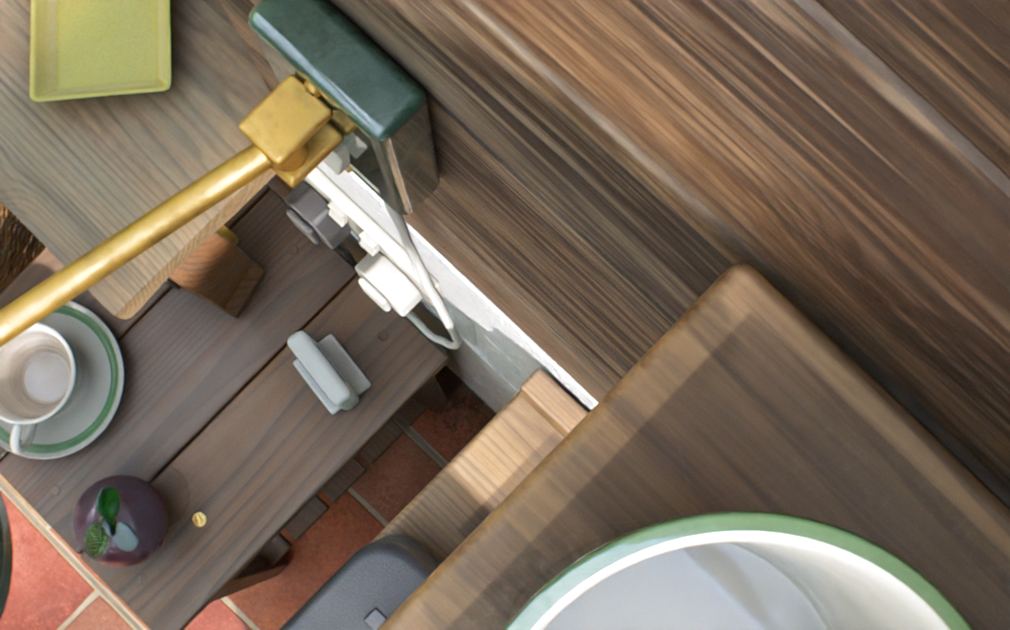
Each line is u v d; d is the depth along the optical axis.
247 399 1.132
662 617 0.263
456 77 0.364
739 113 0.225
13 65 0.760
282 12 0.404
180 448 1.126
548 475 0.270
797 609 0.263
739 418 0.271
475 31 0.310
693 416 0.271
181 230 0.746
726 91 0.221
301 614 0.703
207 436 1.127
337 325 1.141
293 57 0.403
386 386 1.134
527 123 0.344
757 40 0.195
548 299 0.574
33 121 0.755
